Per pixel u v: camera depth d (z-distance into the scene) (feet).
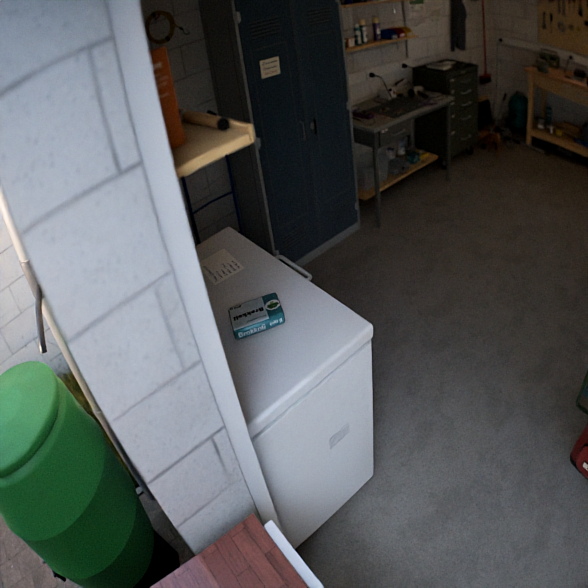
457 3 12.641
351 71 11.328
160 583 3.271
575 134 13.654
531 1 13.052
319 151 9.801
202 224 10.182
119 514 4.086
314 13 8.175
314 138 9.558
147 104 2.083
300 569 3.289
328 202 10.605
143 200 2.274
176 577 3.312
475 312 8.694
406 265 10.249
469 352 7.931
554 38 13.010
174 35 7.838
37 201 1.850
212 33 7.945
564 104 14.224
